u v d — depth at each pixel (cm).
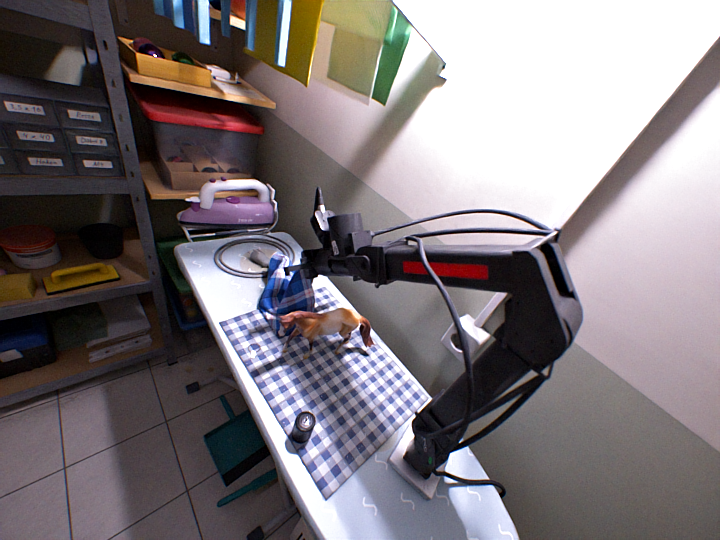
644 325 38.5
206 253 77.4
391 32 45.6
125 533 91.9
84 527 90.2
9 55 79.1
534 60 40.9
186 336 145.3
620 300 39.8
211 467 111.6
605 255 39.9
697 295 34.3
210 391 132.9
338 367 62.5
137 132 106.5
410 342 72.7
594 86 36.9
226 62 109.9
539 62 40.5
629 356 40.5
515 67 42.8
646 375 39.5
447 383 66.7
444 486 50.7
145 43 74.1
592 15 35.6
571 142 39.9
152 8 89.8
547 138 41.8
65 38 83.1
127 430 112.3
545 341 27.3
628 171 36.3
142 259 110.8
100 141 72.9
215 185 81.8
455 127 51.6
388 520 44.3
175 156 96.6
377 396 60.0
